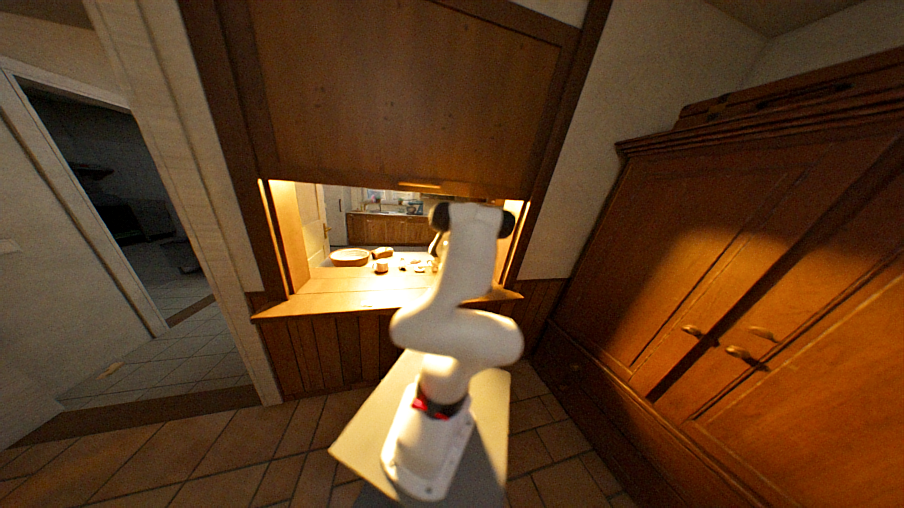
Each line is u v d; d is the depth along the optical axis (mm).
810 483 430
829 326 420
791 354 459
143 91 454
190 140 519
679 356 633
